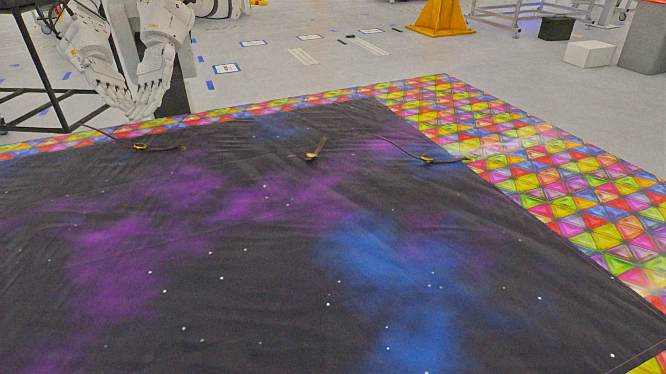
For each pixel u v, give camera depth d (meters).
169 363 0.369
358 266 0.473
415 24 4.937
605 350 0.372
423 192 0.603
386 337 0.390
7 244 0.514
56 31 0.851
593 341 0.380
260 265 0.477
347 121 0.829
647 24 3.214
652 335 0.384
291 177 0.645
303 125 0.815
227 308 0.423
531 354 0.370
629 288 0.435
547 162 0.675
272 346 0.383
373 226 0.536
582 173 0.643
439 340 0.386
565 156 0.692
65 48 0.825
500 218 0.546
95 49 0.809
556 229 0.525
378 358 0.371
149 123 0.840
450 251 0.492
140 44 1.095
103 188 0.626
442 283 0.448
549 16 4.576
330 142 0.748
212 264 0.479
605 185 0.612
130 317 0.414
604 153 0.699
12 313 0.419
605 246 0.495
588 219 0.542
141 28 0.750
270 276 0.461
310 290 0.443
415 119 0.834
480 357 0.369
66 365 0.367
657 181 0.619
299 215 0.559
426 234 0.520
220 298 0.435
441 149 0.718
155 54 0.748
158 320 0.411
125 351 0.380
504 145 0.730
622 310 0.410
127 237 0.524
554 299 0.425
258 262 0.481
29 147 0.755
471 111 0.867
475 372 0.357
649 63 3.277
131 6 1.026
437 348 0.378
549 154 0.699
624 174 0.639
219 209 0.574
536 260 0.476
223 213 0.566
